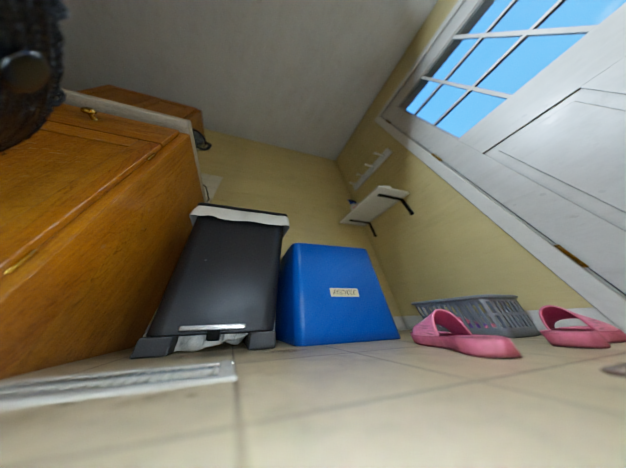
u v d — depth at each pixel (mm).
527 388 153
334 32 1311
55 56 199
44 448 98
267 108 1761
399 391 157
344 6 1204
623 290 436
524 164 651
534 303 562
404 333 732
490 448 86
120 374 246
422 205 1004
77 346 360
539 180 609
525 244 595
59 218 306
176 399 157
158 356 375
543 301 546
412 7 1218
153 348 380
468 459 80
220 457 87
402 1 1193
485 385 163
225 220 682
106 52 1367
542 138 617
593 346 302
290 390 168
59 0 177
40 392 193
